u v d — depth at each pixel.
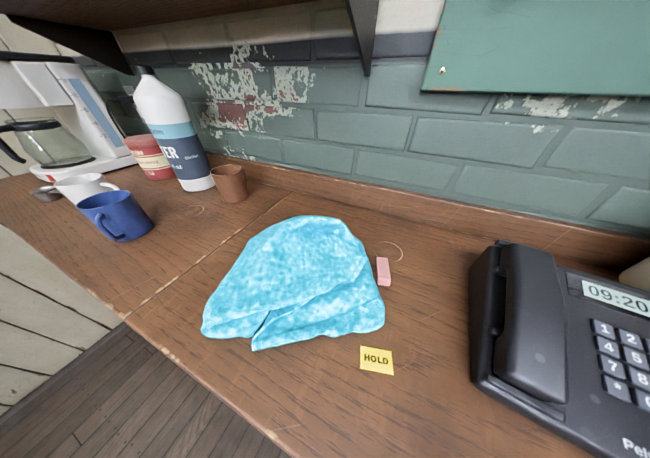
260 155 0.564
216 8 0.344
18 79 0.476
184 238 0.391
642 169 0.270
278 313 0.249
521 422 0.183
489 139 0.320
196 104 0.552
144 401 0.835
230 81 0.463
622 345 0.195
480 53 0.255
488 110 0.302
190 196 0.534
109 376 0.904
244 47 0.402
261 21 0.361
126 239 0.379
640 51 0.207
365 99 0.366
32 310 0.785
